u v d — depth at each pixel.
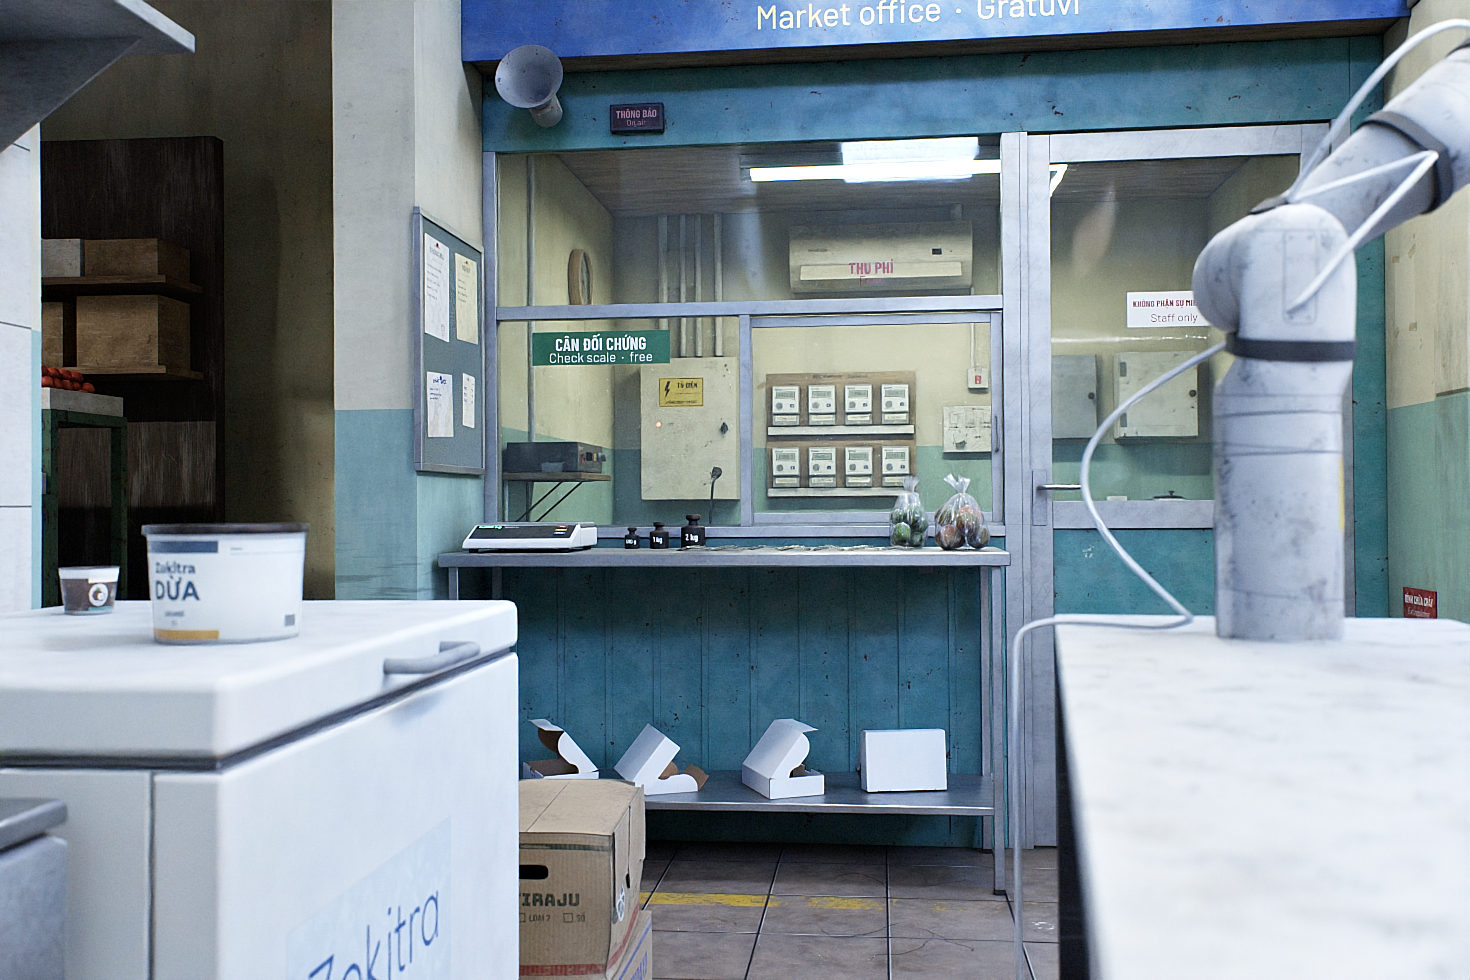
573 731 3.882
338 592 3.373
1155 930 0.319
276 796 1.038
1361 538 3.650
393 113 3.372
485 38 3.740
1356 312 3.658
